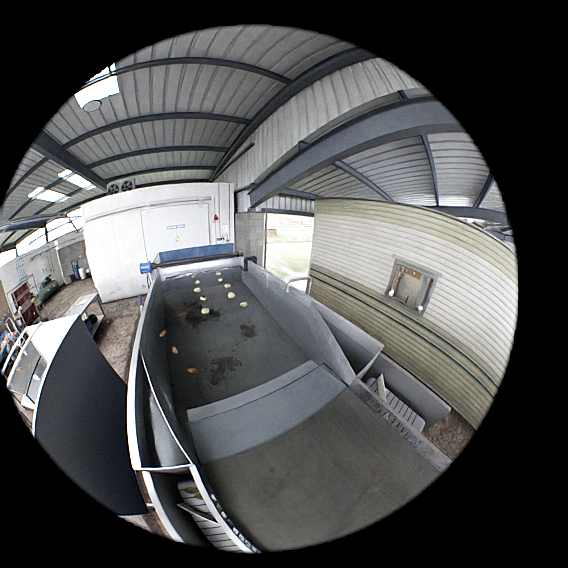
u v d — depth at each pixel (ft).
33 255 7.678
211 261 8.195
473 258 2.071
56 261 15.202
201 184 13.612
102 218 10.039
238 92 5.612
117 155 9.530
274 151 9.163
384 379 2.407
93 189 14.260
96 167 9.316
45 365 3.185
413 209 4.816
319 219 11.351
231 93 5.668
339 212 9.506
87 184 11.680
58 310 10.023
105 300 13.102
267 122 8.591
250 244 14.671
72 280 18.784
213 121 9.396
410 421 1.279
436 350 4.348
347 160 7.504
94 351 2.565
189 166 19.422
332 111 3.988
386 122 2.131
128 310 12.163
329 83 2.687
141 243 13.263
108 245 11.447
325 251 11.635
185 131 10.150
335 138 4.577
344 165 8.080
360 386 1.949
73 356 1.662
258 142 10.600
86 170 7.769
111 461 0.878
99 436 1.151
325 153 5.466
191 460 1.014
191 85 3.929
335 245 10.625
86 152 5.550
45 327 1.631
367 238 8.130
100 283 12.217
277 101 5.868
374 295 8.419
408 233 5.556
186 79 3.137
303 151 6.485
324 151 5.457
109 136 5.713
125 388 3.438
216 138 12.788
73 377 1.403
